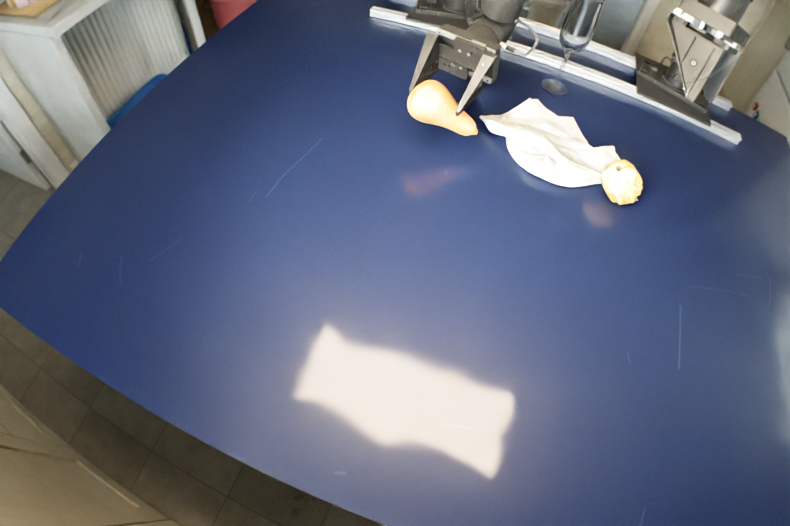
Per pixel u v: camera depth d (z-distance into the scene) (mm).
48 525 538
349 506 424
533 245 606
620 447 467
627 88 806
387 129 704
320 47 822
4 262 534
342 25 871
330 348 513
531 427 478
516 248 601
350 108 726
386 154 675
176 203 606
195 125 691
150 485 1159
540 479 447
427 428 472
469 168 671
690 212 665
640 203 664
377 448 458
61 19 931
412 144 689
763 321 565
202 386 477
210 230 585
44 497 641
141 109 711
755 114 1624
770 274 613
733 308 574
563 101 783
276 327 521
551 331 541
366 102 737
